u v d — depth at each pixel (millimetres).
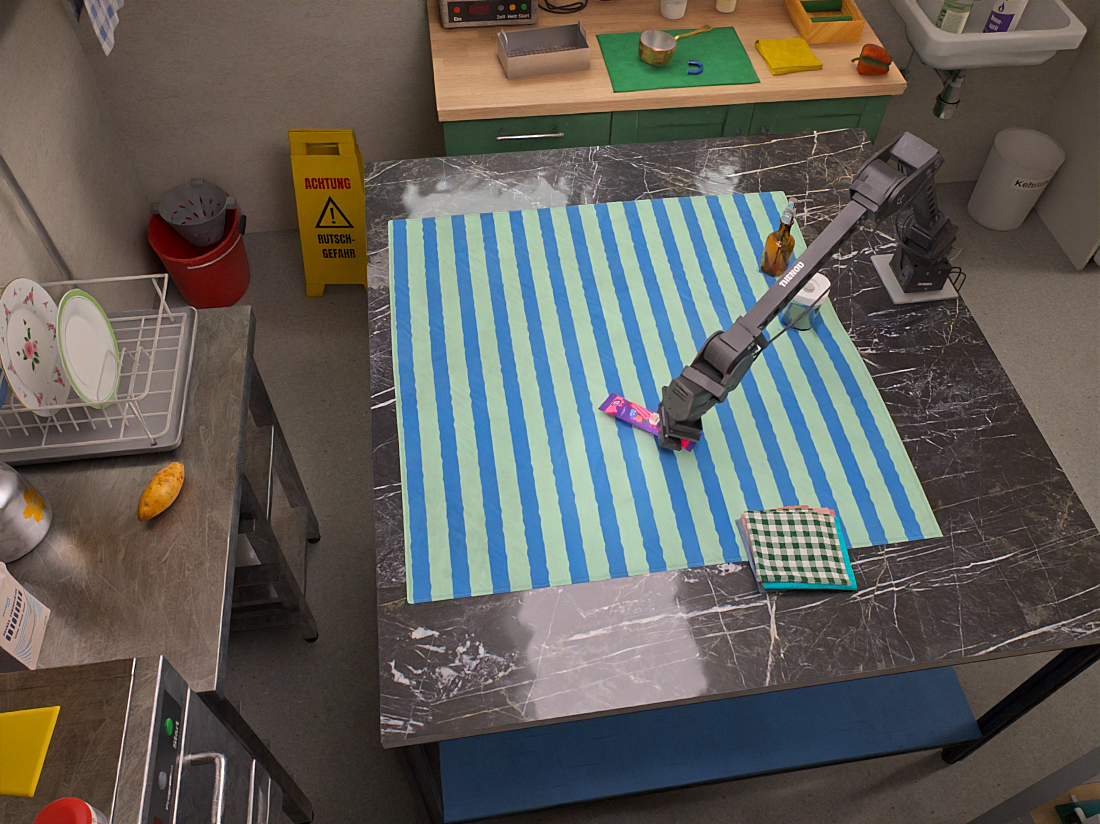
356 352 2898
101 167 2662
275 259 3146
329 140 2696
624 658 1437
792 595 1514
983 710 2248
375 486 1619
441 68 2348
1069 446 2759
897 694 2030
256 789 1481
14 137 2137
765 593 1514
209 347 1715
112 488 1518
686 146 2259
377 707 2204
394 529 1566
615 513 1599
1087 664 1644
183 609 1390
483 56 2388
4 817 1001
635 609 1489
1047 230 3373
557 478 1640
